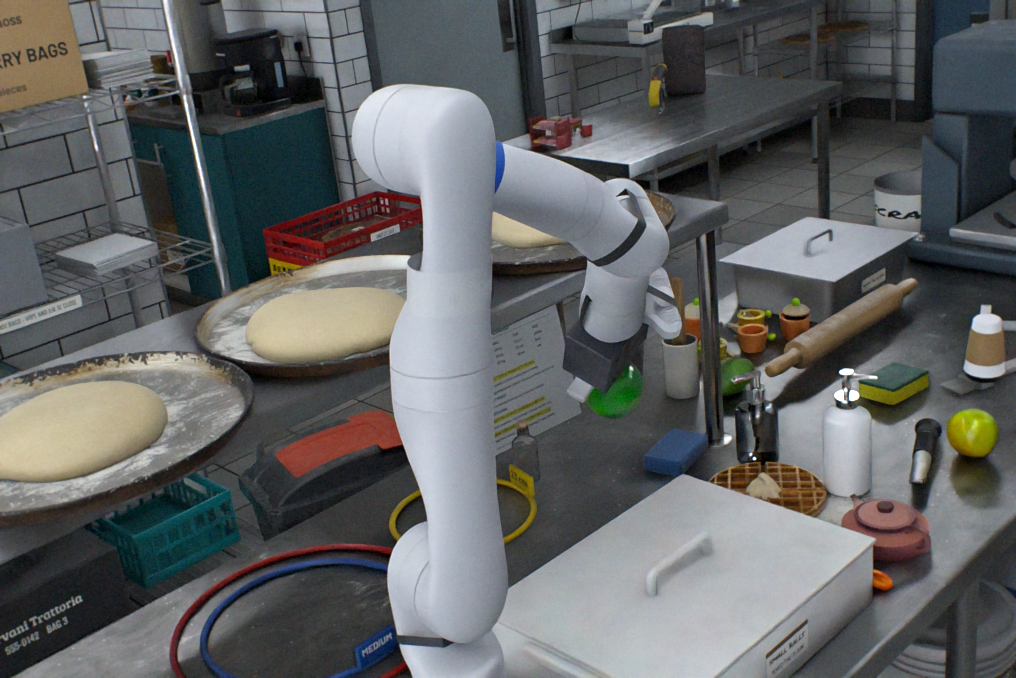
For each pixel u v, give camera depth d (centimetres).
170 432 130.4
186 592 175.9
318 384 138.8
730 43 700.3
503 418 203.5
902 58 738.0
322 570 177.4
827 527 156.6
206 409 135.0
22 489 121.8
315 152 526.0
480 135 101.6
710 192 495.9
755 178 668.9
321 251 496.1
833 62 771.5
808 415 205.8
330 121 528.2
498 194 113.8
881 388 205.5
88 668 161.5
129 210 334.8
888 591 158.1
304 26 518.0
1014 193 277.3
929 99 740.4
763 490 179.8
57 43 263.2
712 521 160.9
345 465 296.7
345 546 181.3
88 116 315.4
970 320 235.0
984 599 218.4
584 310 139.5
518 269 165.4
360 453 299.1
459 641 115.4
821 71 772.2
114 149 328.3
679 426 207.1
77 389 133.2
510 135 602.4
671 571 151.3
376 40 523.9
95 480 121.9
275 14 529.6
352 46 516.4
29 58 259.3
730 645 136.7
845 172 660.9
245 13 545.0
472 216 103.2
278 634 163.9
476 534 112.4
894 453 190.9
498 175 112.9
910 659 209.8
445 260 103.0
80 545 294.3
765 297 247.8
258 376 142.9
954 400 205.2
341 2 508.1
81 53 316.8
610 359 142.3
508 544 178.4
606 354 142.7
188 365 146.2
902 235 252.8
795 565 149.6
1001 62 248.8
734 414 209.0
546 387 209.0
